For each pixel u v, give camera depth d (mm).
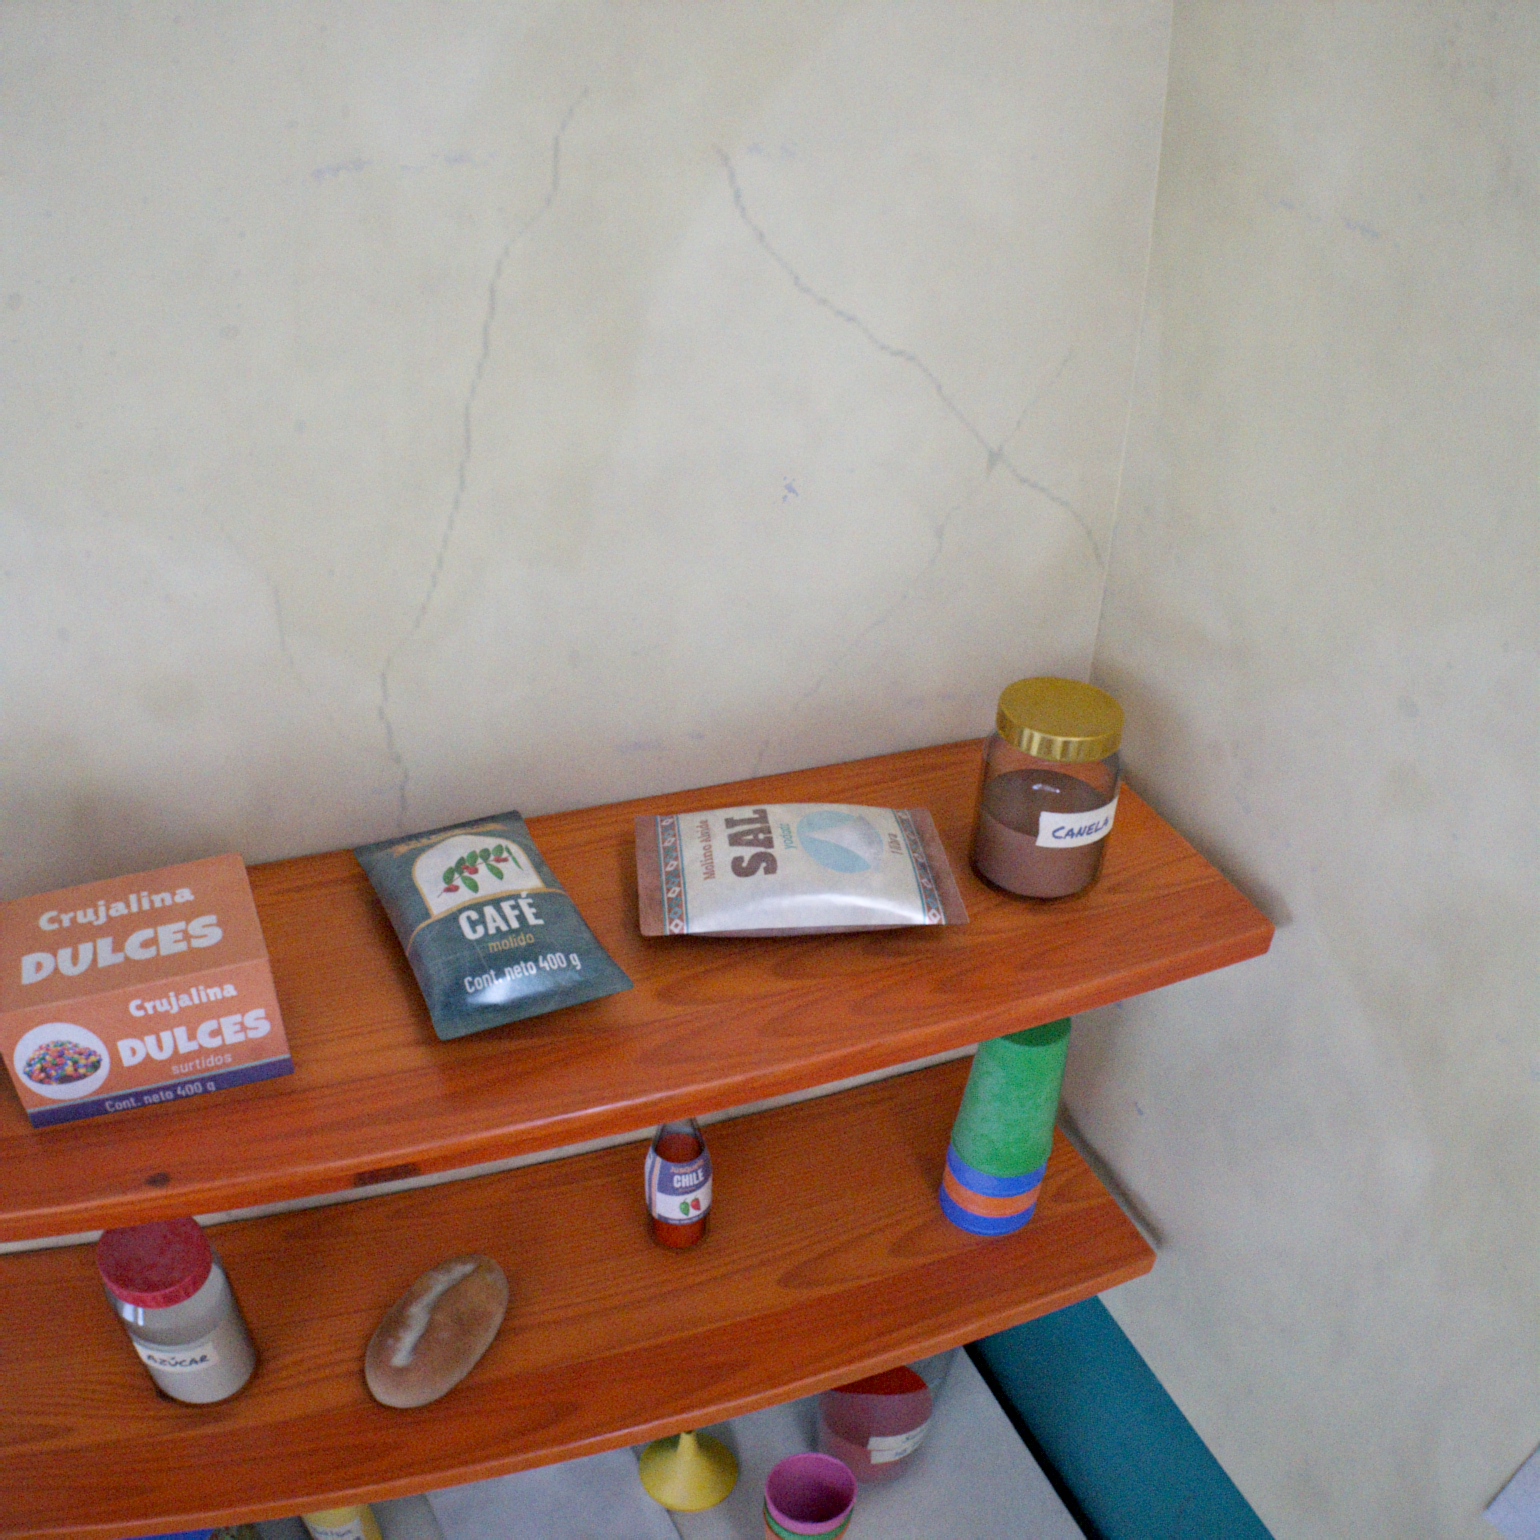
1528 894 599
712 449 756
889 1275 906
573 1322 857
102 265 574
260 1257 875
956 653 894
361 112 589
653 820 787
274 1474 722
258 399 642
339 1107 609
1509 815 606
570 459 727
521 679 783
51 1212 532
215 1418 751
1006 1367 1228
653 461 746
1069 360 814
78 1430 720
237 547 677
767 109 665
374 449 681
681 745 848
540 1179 968
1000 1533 1075
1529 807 593
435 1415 779
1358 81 596
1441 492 616
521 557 745
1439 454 612
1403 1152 701
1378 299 627
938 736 923
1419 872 673
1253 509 756
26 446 601
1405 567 650
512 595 754
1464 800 635
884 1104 1054
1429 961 672
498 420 700
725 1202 960
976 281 763
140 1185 551
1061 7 689
